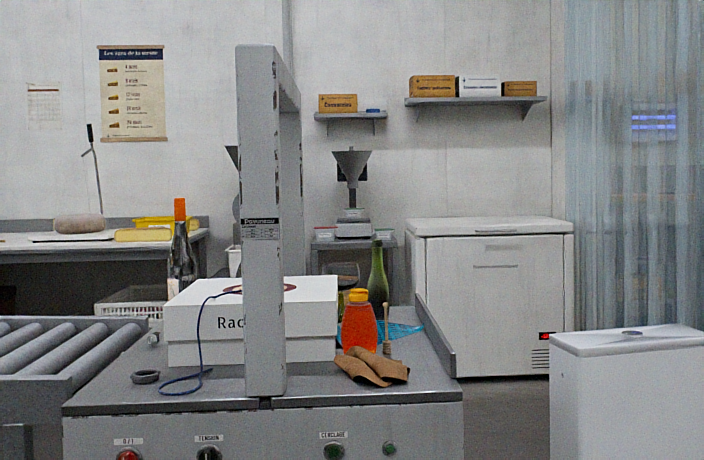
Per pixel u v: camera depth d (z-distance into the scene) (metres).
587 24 4.299
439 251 3.969
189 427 1.261
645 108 4.641
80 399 1.278
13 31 4.477
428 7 4.632
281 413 1.271
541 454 3.032
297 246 2.002
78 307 4.582
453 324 3.994
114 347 1.681
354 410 1.279
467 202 4.709
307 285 1.688
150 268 4.599
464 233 3.971
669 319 4.653
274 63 1.245
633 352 1.626
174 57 4.546
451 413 1.290
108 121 4.537
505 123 4.700
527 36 4.682
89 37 4.507
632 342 1.637
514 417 3.483
